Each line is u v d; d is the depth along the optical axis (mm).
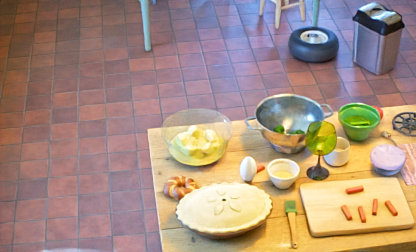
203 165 2557
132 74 4709
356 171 2516
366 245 2235
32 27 5241
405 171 2502
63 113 4385
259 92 4521
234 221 2227
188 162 2520
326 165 2544
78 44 5028
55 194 3811
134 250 3487
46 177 3920
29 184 3876
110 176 3920
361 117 2687
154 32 5134
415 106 2814
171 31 5140
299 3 5138
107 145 4132
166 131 2715
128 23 5246
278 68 4735
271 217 2346
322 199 2374
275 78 4643
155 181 2494
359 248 2228
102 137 4191
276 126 2673
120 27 5202
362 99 4446
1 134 4231
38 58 4895
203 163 2515
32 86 4626
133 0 5532
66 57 4895
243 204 2270
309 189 2414
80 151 4093
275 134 2499
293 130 2671
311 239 2263
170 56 4874
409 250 2344
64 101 4485
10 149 4117
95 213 3694
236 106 4408
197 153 2532
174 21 5254
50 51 4964
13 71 4774
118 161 4019
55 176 3926
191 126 2607
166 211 2377
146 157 4042
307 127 2651
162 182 2490
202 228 2218
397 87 4545
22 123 4313
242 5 5432
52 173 3946
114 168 3972
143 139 4170
